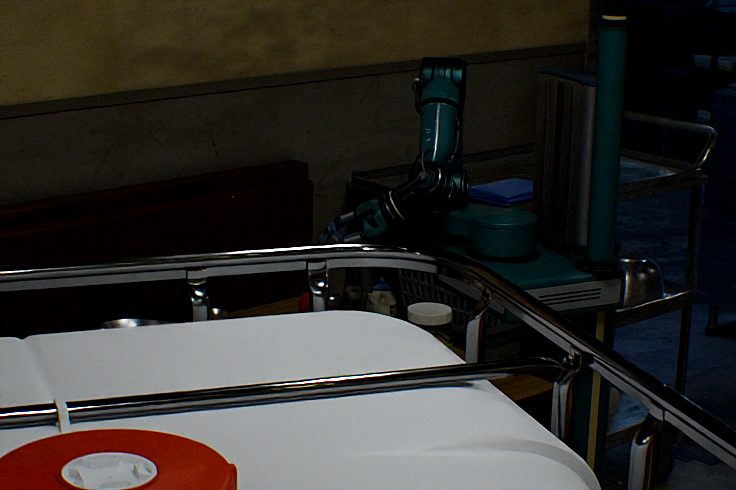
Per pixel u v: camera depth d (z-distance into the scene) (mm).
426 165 2761
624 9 2758
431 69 2853
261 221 3502
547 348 3071
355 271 3726
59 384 1436
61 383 1439
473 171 3844
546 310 1580
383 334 1607
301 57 3599
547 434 1389
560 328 1541
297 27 3572
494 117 4069
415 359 1534
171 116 3388
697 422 1301
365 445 1314
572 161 2936
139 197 3312
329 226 2842
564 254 2976
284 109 3595
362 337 1593
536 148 3048
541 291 2815
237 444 1309
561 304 2842
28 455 1150
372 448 1308
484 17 3970
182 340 1569
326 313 1678
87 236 3201
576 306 2859
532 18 4091
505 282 1674
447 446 1326
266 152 3587
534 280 2809
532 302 1608
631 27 7865
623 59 2779
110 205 3267
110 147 3300
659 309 3854
